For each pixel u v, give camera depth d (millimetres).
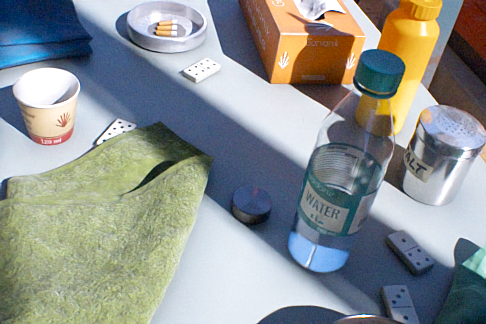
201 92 705
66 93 609
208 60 744
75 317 413
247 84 731
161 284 457
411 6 585
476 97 1932
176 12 827
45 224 491
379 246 555
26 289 423
